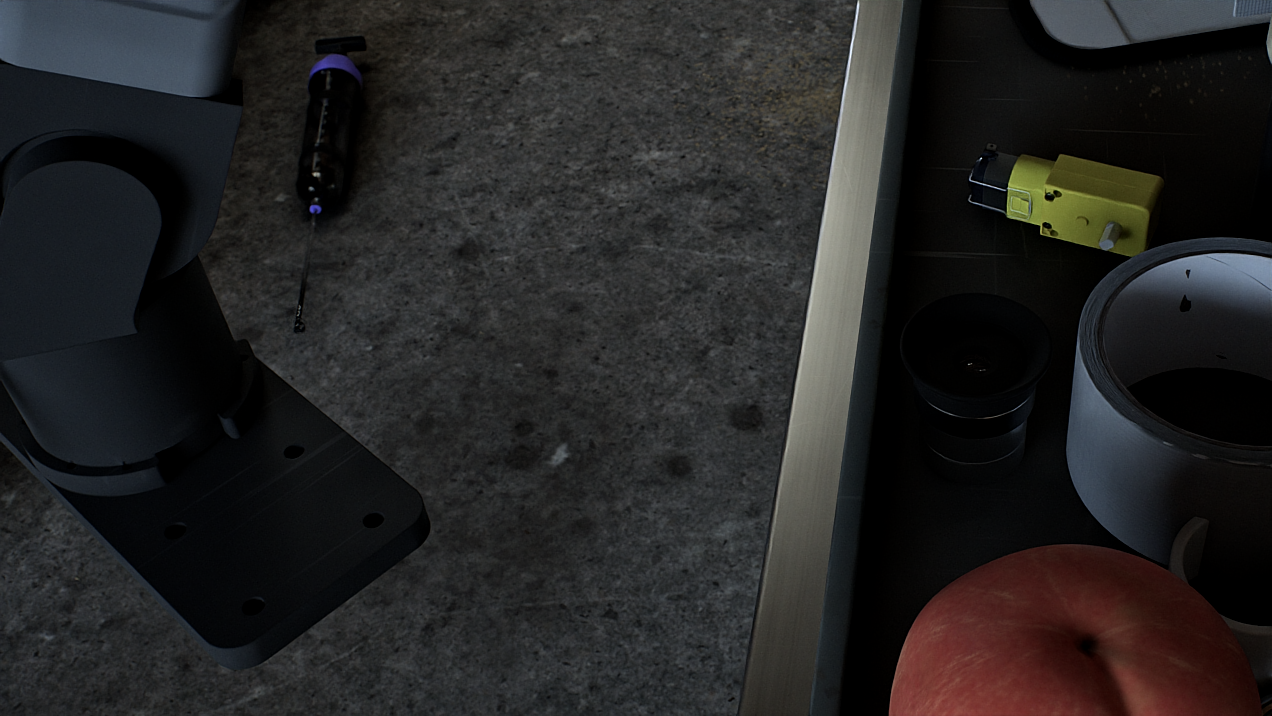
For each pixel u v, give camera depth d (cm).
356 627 162.1
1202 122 58.7
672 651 158.6
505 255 202.7
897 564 44.7
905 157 57.2
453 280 199.6
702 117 222.2
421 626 161.9
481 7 244.6
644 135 219.7
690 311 193.9
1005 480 46.7
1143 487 42.8
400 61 234.9
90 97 37.6
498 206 209.8
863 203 69.0
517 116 224.0
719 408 182.1
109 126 38.3
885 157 56.3
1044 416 48.5
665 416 181.5
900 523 45.7
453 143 220.0
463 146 219.4
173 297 44.0
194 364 45.5
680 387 184.7
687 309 194.2
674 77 229.3
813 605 53.9
